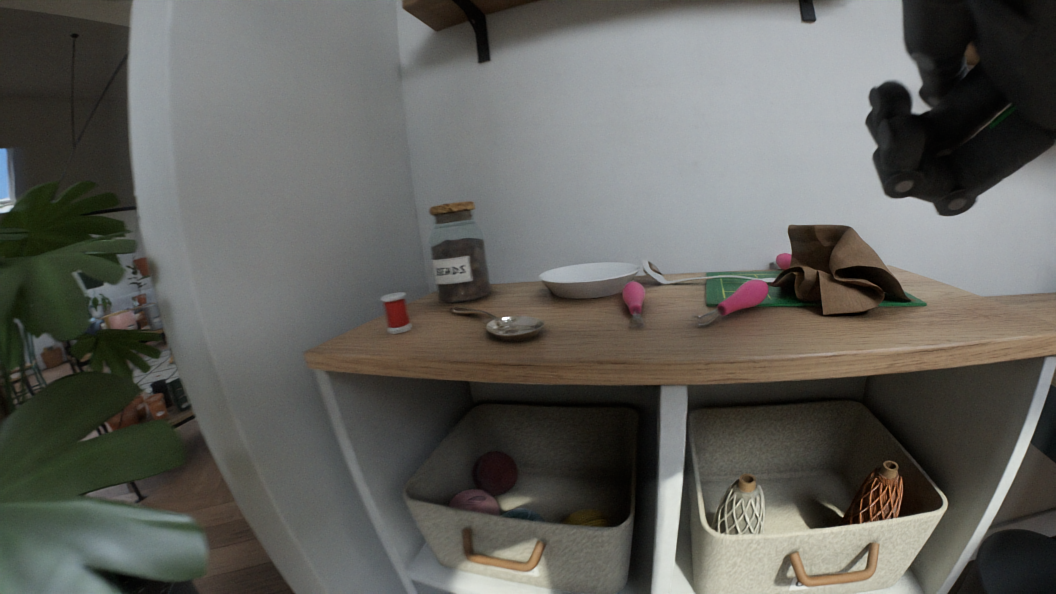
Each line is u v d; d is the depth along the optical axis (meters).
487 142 0.594
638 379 0.265
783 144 0.470
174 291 0.294
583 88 0.530
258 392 0.346
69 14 0.679
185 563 0.134
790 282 0.359
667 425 0.277
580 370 0.276
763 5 0.417
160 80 0.229
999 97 0.081
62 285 0.182
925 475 0.296
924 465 0.322
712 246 0.542
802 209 0.487
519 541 0.392
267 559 0.849
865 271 0.320
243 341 0.333
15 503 0.078
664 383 0.261
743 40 0.443
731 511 0.363
